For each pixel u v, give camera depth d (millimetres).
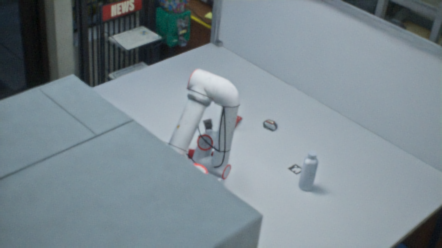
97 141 1669
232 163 3357
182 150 2944
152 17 4705
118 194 1516
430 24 6617
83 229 1416
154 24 4854
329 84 3806
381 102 3584
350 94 3720
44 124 1706
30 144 1634
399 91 3473
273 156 3436
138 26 4889
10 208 1447
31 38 4478
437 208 3233
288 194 3202
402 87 3450
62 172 1560
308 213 3104
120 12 4289
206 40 4623
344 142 3597
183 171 1605
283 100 3885
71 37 4485
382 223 3096
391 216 3142
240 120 3675
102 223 1436
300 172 3349
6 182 1514
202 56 4218
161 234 1425
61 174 1554
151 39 4301
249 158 3404
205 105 2960
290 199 3173
